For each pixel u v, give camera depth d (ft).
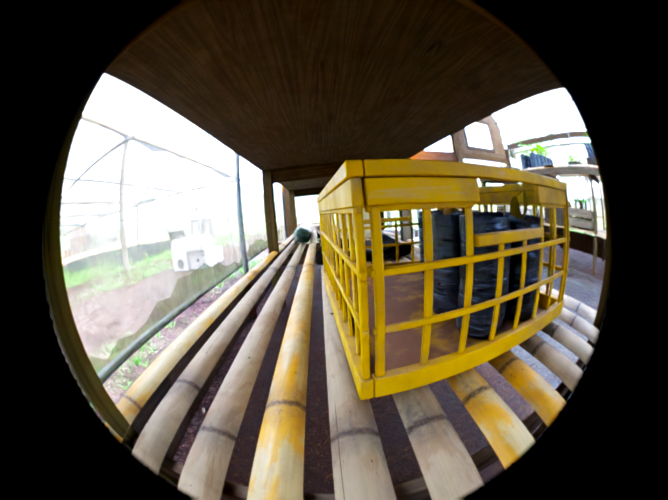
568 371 0.326
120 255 11.794
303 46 0.874
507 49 0.490
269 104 1.556
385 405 1.769
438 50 0.823
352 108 1.793
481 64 0.820
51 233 0.201
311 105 1.678
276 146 2.749
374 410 1.726
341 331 0.999
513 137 55.769
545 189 0.619
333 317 1.393
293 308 1.602
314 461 1.180
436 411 0.557
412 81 1.266
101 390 0.300
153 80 0.735
